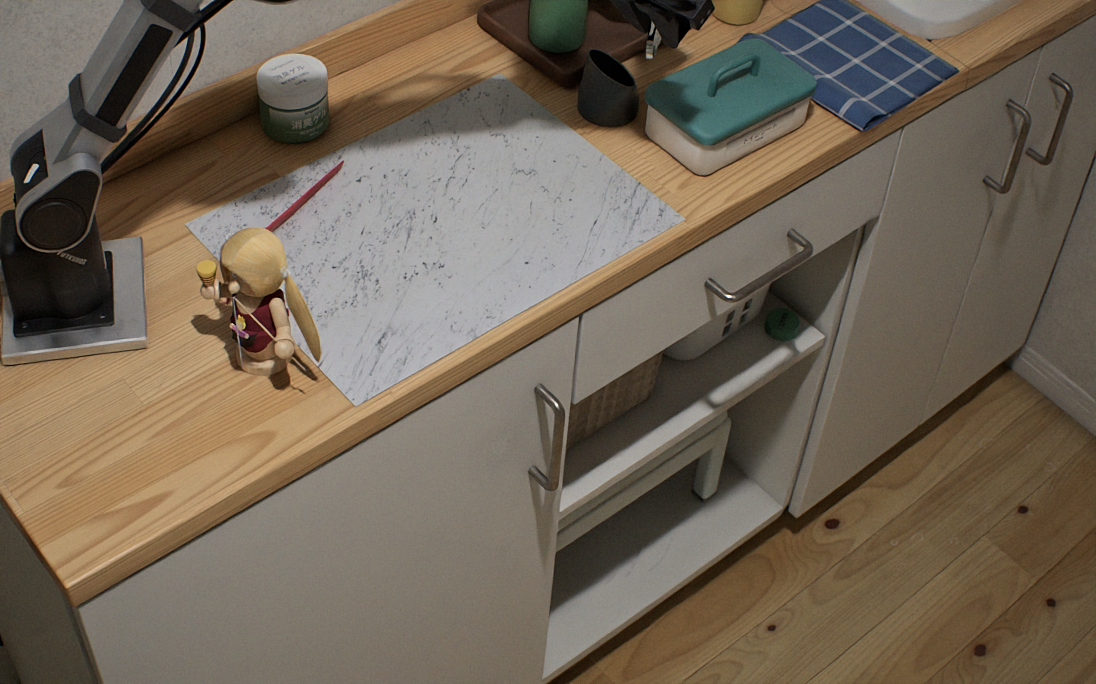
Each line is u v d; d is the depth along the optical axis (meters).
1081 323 2.269
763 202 1.495
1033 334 2.365
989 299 2.120
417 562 1.471
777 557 2.161
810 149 1.520
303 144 1.489
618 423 1.753
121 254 1.356
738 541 2.072
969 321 2.116
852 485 2.254
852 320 1.829
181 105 1.447
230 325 1.249
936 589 2.131
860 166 1.595
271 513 1.258
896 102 1.572
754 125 1.478
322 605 1.402
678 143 1.478
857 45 1.640
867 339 1.894
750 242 1.531
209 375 1.282
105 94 1.153
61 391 1.262
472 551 1.532
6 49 1.283
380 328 1.326
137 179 1.446
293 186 1.445
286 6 1.478
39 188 1.182
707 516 2.095
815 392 1.936
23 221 1.189
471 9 1.639
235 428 1.245
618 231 1.422
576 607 1.986
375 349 1.309
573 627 1.965
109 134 1.179
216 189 1.440
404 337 1.320
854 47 1.638
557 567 2.028
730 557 2.158
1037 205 2.032
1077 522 2.220
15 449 1.217
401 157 1.480
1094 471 2.289
